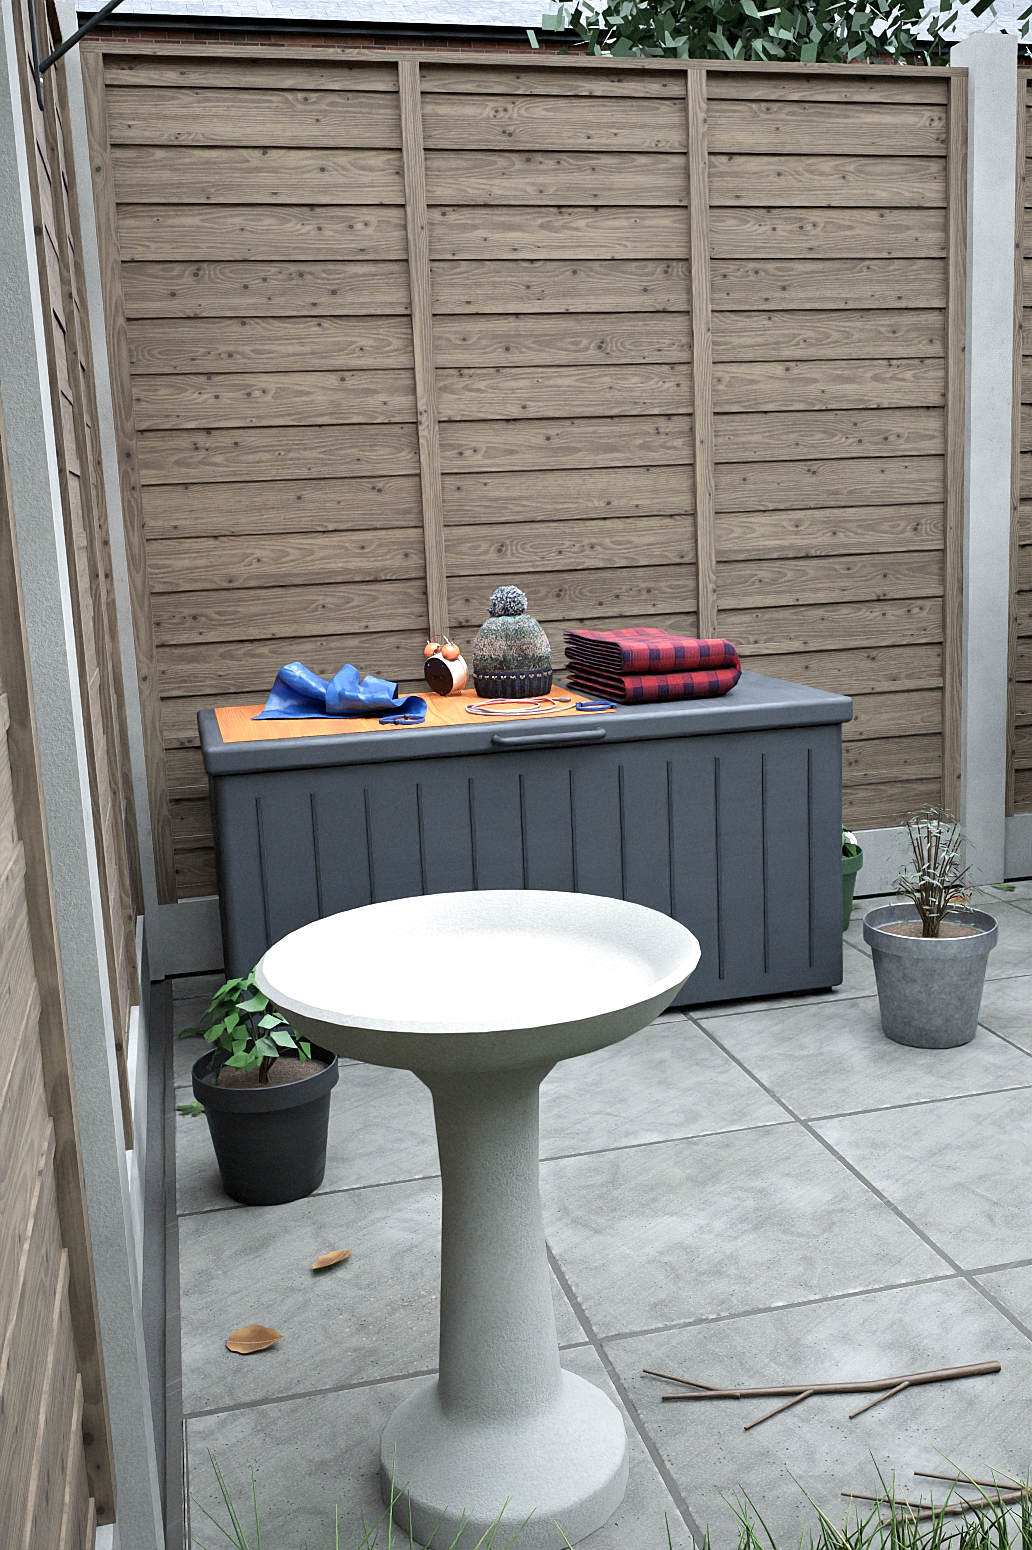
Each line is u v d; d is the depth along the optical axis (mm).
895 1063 2351
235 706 2938
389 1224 1894
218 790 2351
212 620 2898
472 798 2448
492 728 2426
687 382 3052
